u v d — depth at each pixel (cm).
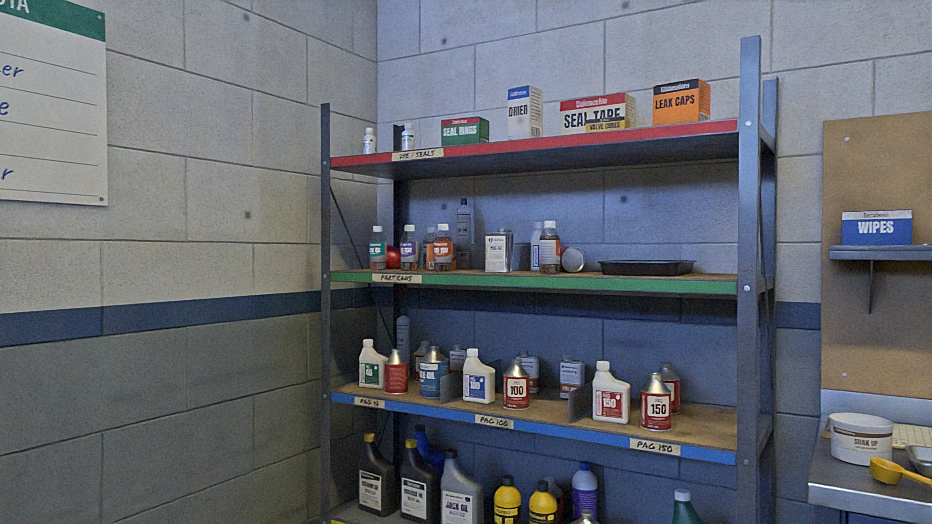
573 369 182.8
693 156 170.6
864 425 130.6
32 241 138.6
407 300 230.7
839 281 160.3
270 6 193.8
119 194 154.5
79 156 145.8
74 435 146.4
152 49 161.5
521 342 207.8
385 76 234.6
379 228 197.1
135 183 157.8
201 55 173.5
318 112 211.2
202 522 175.1
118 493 155.2
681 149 158.9
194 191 171.8
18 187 135.5
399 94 231.5
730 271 175.7
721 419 163.3
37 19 138.5
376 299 237.8
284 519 200.4
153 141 161.8
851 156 158.7
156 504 163.6
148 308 161.0
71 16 144.3
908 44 155.4
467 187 217.5
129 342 156.9
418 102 227.3
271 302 194.8
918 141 152.1
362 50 229.9
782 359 169.6
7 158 133.7
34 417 139.3
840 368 160.4
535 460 205.8
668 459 184.7
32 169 137.7
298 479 205.2
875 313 156.6
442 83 222.1
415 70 227.8
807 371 166.7
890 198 154.9
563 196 199.9
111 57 152.8
